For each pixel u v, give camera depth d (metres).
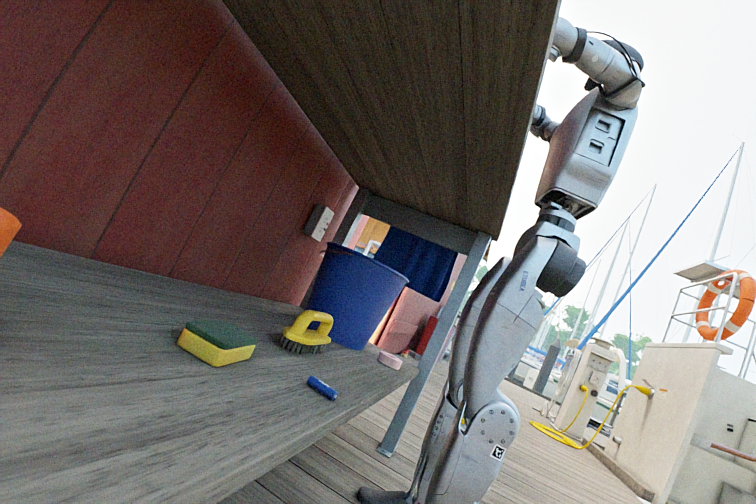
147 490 0.183
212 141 0.749
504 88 0.522
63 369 0.247
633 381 3.017
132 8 0.498
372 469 0.983
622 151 0.695
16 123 0.427
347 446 1.058
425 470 0.800
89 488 0.163
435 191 1.083
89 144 0.528
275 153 0.947
